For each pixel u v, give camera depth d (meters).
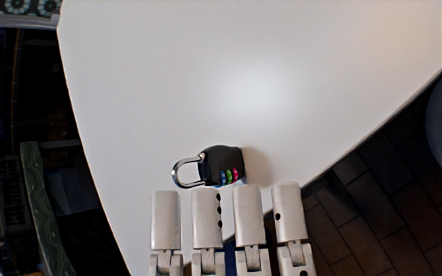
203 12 0.240
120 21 0.365
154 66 0.304
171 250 0.115
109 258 1.875
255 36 0.202
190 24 0.254
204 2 0.238
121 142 0.381
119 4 0.368
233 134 0.227
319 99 0.171
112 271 1.817
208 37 0.238
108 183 0.434
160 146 0.307
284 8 0.181
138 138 0.343
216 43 0.232
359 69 0.149
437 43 0.114
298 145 0.185
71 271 0.816
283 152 0.194
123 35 0.359
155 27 0.299
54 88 3.060
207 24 0.238
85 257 1.767
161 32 0.291
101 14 0.421
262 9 0.194
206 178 0.196
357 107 0.153
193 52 0.254
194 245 0.113
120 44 0.367
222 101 0.233
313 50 0.170
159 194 0.124
